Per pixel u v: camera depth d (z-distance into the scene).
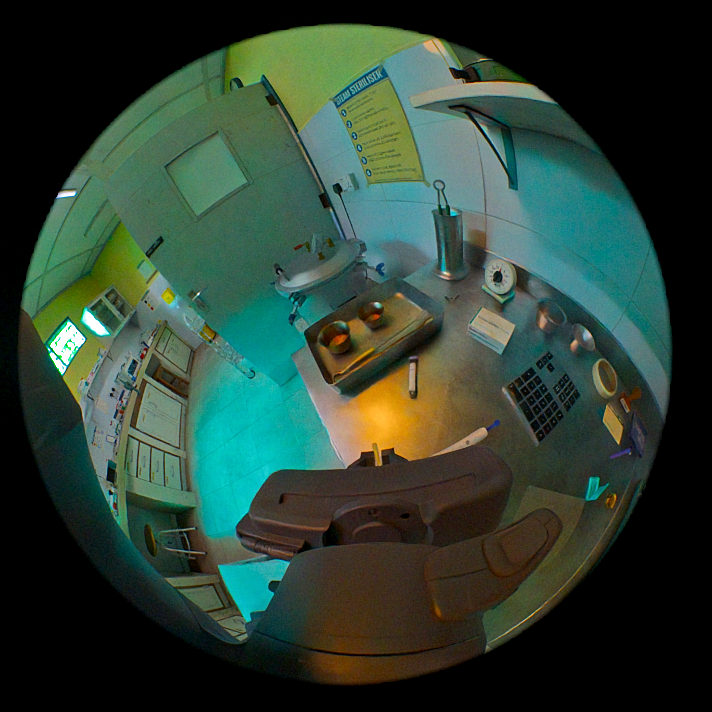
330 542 0.086
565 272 0.180
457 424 0.244
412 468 0.126
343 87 0.163
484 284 0.357
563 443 0.135
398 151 0.326
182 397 2.221
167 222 0.501
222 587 0.494
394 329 0.391
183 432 1.702
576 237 0.110
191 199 0.518
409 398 0.298
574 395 0.150
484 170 0.199
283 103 0.319
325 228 1.009
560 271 0.192
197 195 0.525
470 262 0.433
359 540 0.080
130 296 1.662
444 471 0.109
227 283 0.902
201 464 1.379
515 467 0.165
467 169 0.231
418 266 0.693
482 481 0.082
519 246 0.264
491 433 0.212
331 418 0.328
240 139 0.419
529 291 0.298
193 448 1.542
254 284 0.999
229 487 1.154
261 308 1.112
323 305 0.629
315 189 0.818
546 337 0.237
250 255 0.886
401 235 0.644
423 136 0.229
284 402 1.479
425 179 0.354
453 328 0.340
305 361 0.431
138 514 0.595
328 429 0.317
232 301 0.979
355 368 0.370
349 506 0.086
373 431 0.288
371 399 0.322
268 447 1.281
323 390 0.368
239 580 0.190
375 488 0.112
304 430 1.273
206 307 0.896
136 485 0.627
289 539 0.079
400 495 0.101
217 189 0.567
